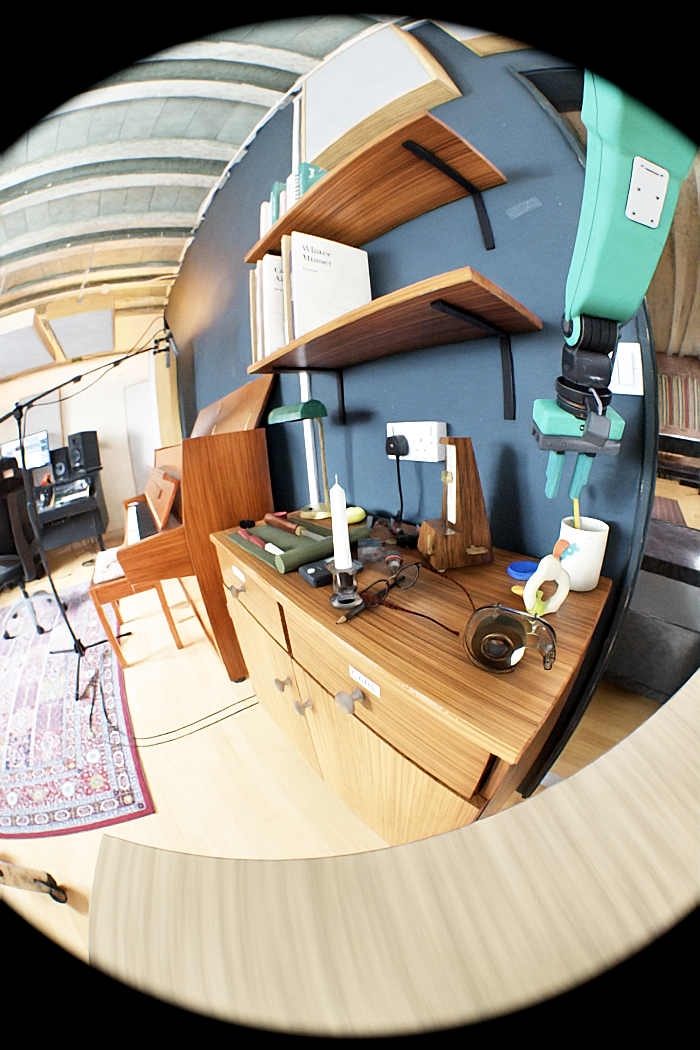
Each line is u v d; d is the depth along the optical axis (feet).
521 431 1.751
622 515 1.362
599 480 1.435
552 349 1.424
